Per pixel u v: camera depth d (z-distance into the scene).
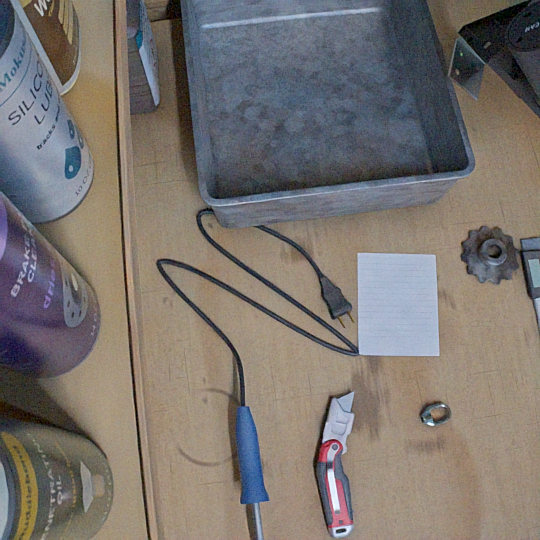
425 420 0.727
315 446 0.730
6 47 0.253
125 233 0.371
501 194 0.825
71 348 0.328
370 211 0.818
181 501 0.711
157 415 0.741
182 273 0.794
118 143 0.402
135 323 0.355
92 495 0.291
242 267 0.791
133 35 0.706
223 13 0.885
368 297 0.783
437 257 0.799
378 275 0.792
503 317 0.775
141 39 0.728
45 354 0.308
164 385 0.752
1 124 0.279
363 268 0.794
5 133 0.286
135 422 0.350
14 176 0.321
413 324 0.773
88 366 0.359
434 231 0.810
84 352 0.348
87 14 0.434
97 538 0.330
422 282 0.789
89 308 0.339
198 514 0.707
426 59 0.798
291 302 0.778
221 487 0.716
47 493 0.230
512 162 0.840
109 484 0.324
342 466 0.708
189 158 0.842
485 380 0.752
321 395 0.748
